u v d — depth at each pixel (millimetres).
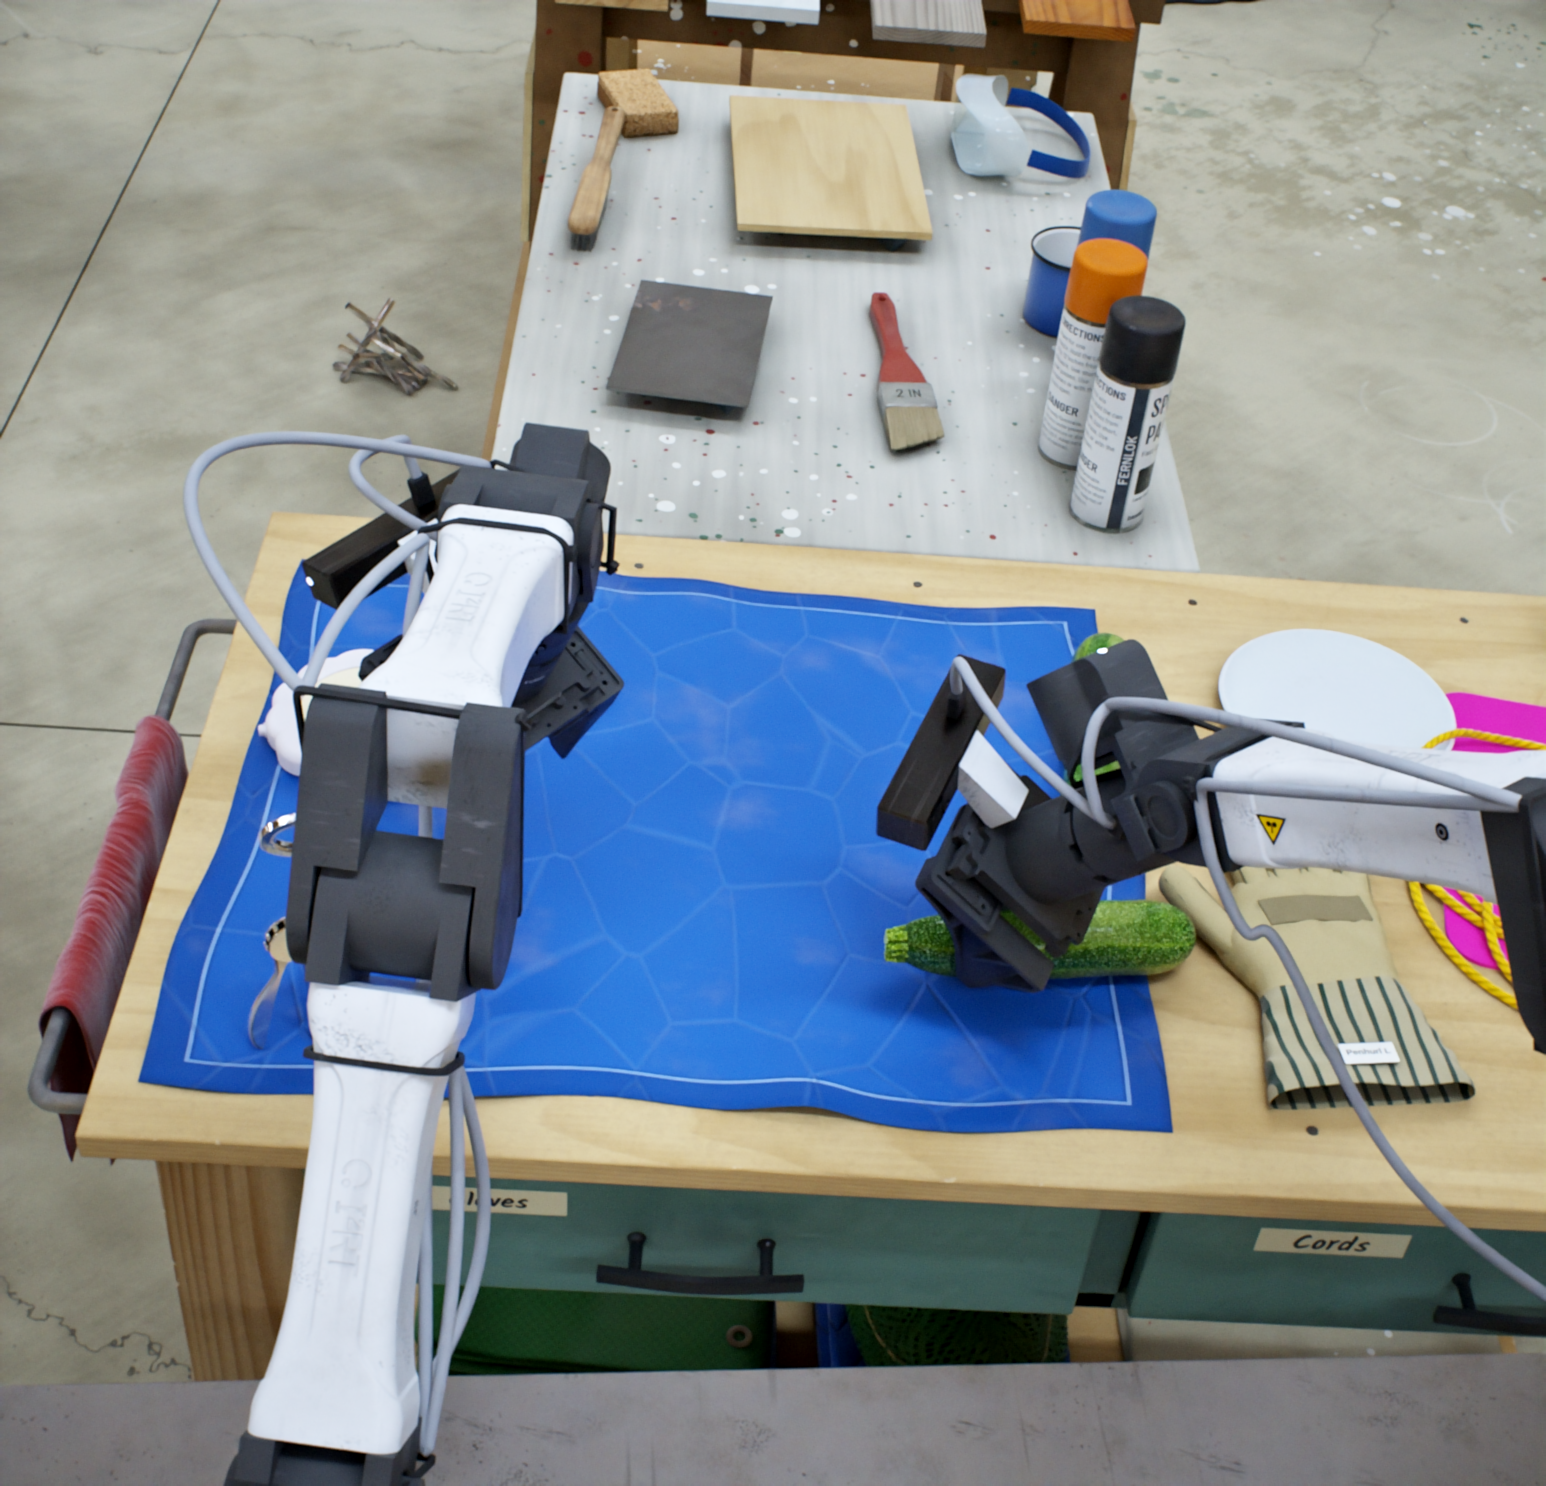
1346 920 1379
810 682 1548
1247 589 1682
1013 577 1669
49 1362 2053
